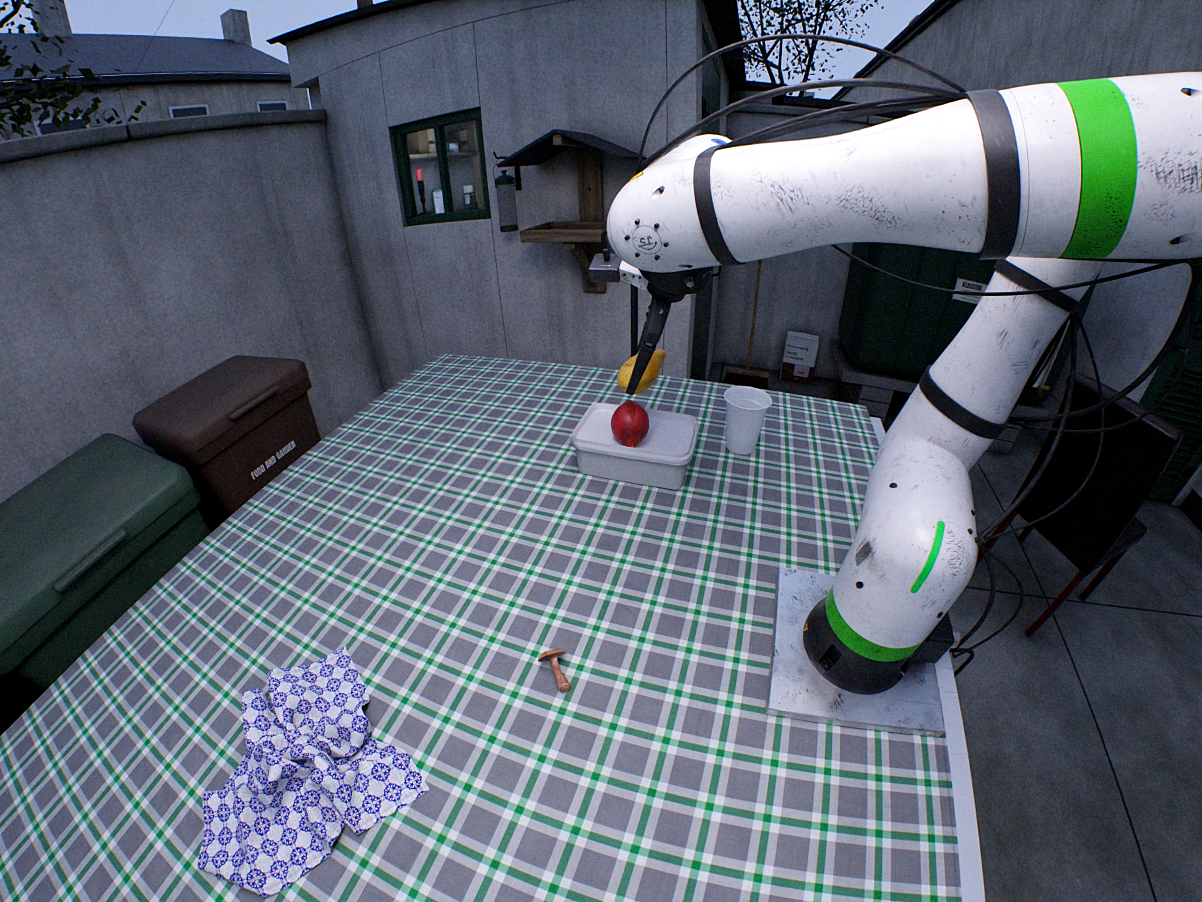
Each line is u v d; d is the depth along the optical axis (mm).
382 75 1415
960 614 1455
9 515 610
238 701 468
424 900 308
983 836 805
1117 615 1261
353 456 953
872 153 243
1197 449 1507
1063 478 1176
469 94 1393
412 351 2211
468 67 1329
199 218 1220
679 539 721
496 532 750
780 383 3143
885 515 395
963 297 1930
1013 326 352
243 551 705
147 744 390
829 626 477
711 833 363
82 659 472
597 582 657
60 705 400
